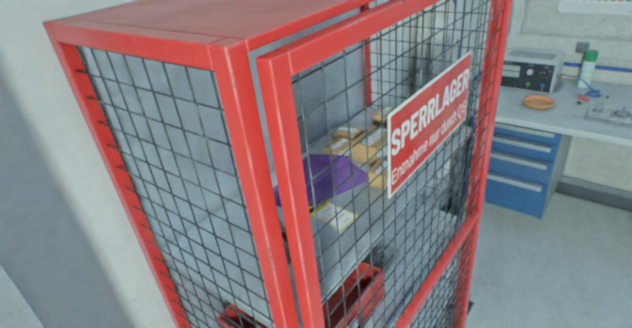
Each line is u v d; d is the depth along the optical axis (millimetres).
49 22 676
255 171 511
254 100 478
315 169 1222
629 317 2093
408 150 815
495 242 2635
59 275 832
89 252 870
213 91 996
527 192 2413
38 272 798
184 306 1107
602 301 2188
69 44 689
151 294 1029
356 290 1290
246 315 1216
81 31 613
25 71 694
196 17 579
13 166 717
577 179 2811
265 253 588
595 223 2687
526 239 2630
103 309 932
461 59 921
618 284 2268
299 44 478
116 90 808
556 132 2108
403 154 801
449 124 969
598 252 2477
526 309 2194
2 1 646
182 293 1089
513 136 2306
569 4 2411
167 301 1039
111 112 812
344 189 1119
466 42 2339
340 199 1086
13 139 706
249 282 871
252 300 829
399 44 1713
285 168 515
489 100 1237
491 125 1271
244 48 445
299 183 540
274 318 677
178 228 1021
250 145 492
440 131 933
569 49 2477
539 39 2551
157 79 871
